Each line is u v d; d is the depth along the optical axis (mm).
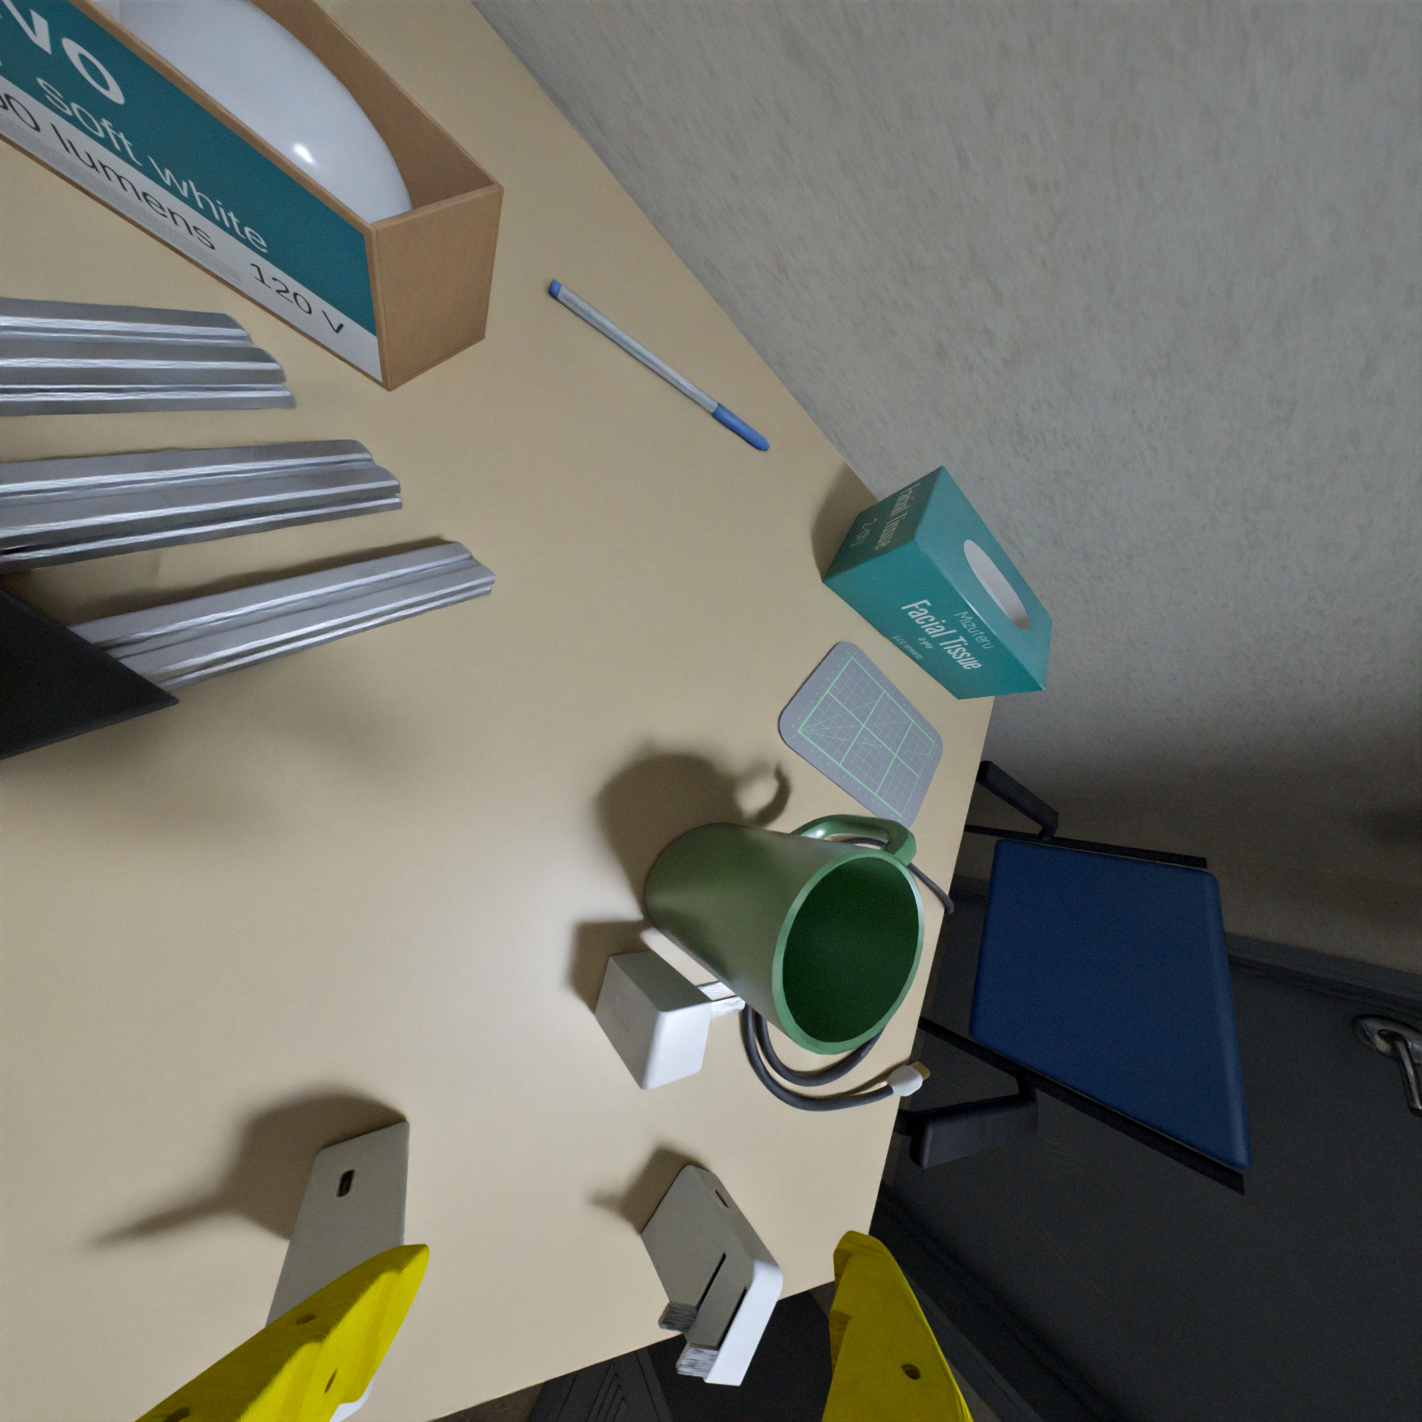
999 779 575
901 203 230
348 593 132
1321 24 158
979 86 192
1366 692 412
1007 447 321
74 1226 98
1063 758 726
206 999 114
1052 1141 866
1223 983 532
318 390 148
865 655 325
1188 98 179
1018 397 290
